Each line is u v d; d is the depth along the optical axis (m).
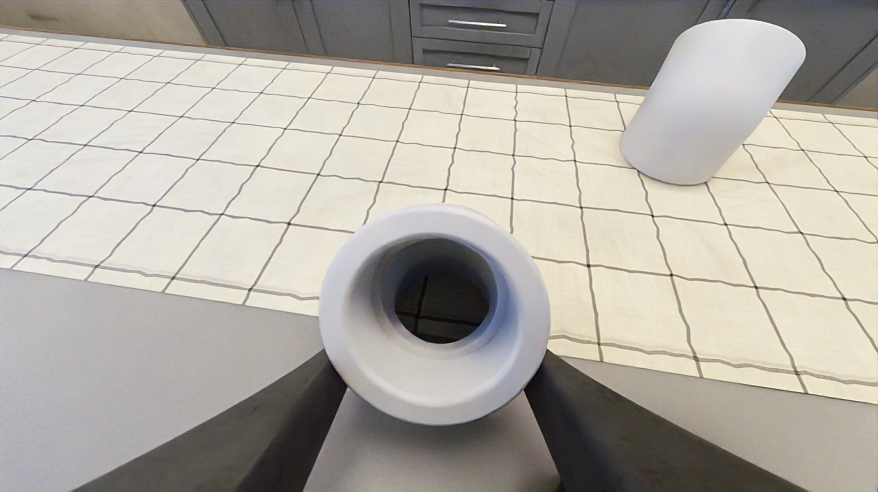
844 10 0.926
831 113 0.289
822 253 0.193
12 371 0.145
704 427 0.138
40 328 0.157
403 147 0.246
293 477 0.071
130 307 0.165
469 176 0.228
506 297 0.114
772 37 0.172
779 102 0.301
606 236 0.198
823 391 0.146
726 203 0.216
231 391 0.142
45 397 0.139
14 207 0.202
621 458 0.059
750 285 0.179
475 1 1.039
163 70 0.308
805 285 0.179
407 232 0.088
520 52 1.144
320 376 0.089
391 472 0.126
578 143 0.253
